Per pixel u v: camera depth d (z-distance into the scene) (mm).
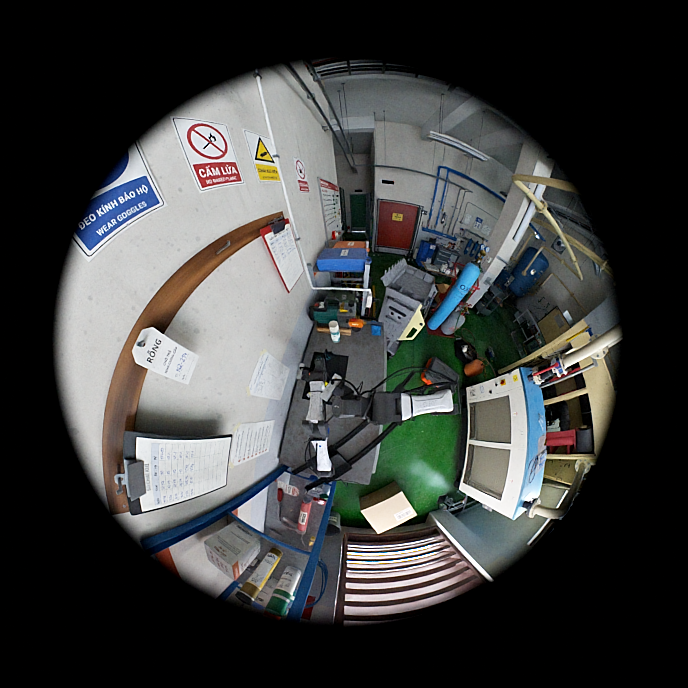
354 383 778
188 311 174
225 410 291
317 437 428
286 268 490
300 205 490
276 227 334
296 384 861
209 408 231
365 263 697
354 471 498
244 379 393
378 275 2760
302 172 341
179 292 133
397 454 1056
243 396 382
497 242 688
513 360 1193
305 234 658
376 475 950
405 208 1940
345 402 263
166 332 121
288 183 315
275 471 506
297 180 350
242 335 376
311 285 890
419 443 1072
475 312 1969
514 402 388
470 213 1243
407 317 1037
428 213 1931
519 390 367
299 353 875
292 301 694
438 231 2271
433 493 620
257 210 264
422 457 965
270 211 323
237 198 166
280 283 549
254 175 152
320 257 782
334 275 1625
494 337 1574
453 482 613
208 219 130
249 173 131
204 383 228
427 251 2524
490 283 1230
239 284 323
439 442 1011
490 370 1287
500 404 554
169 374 109
